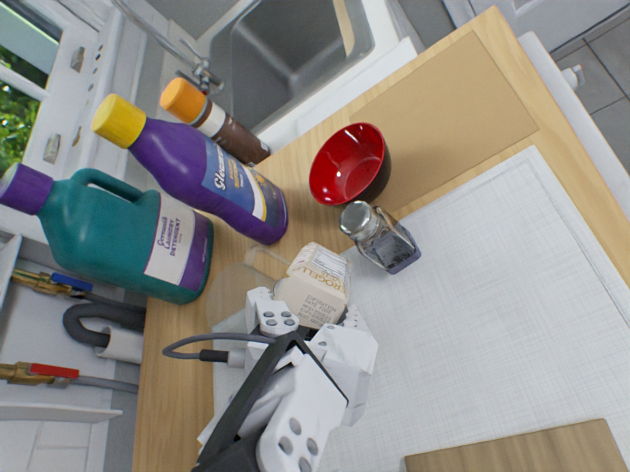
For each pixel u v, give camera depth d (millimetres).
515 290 396
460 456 365
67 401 664
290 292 264
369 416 437
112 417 668
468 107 503
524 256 403
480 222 442
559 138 424
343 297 265
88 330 695
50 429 635
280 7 1263
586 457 314
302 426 153
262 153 901
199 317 667
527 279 393
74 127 938
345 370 203
